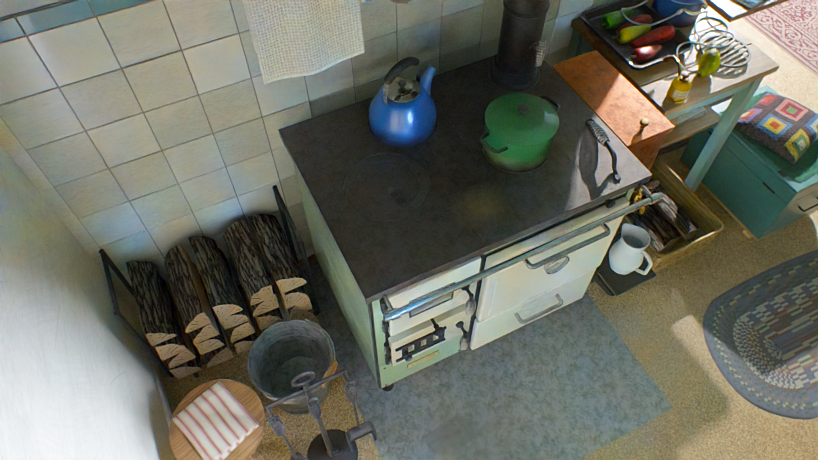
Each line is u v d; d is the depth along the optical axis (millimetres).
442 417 2110
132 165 1743
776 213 2351
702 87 1917
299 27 1237
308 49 1282
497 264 1519
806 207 2450
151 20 1449
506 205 1607
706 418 2105
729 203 2553
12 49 1353
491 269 1509
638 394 2152
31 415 1087
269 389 2112
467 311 1677
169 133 1719
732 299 2362
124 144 1678
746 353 2235
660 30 1997
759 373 2191
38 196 1656
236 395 1852
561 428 2086
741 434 2073
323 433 1721
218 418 1807
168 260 2005
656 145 1809
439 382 2181
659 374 2196
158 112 1650
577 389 2164
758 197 2402
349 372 2204
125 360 1859
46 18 1336
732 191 2513
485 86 1866
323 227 1799
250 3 1160
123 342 1921
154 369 2168
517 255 1535
